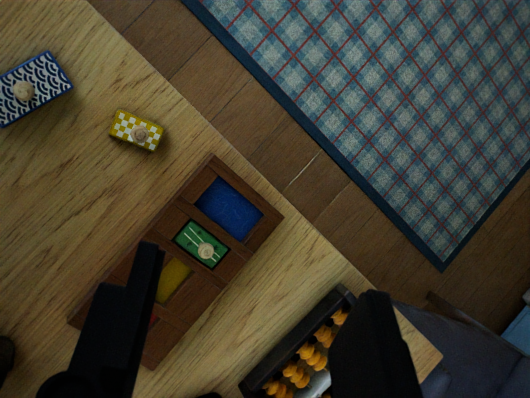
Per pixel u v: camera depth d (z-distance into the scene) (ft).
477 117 5.560
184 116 1.826
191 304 1.988
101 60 1.667
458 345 4.289
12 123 1.615
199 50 4.198
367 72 4.862
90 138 1.720
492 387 4.502
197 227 1.905
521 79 5.662
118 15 3.886
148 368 1.991
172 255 1.903
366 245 5.459
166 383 2.101
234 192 1.966
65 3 1.582
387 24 4.806
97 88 1.686
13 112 1.573
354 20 4.659
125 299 0.365
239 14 4.229
